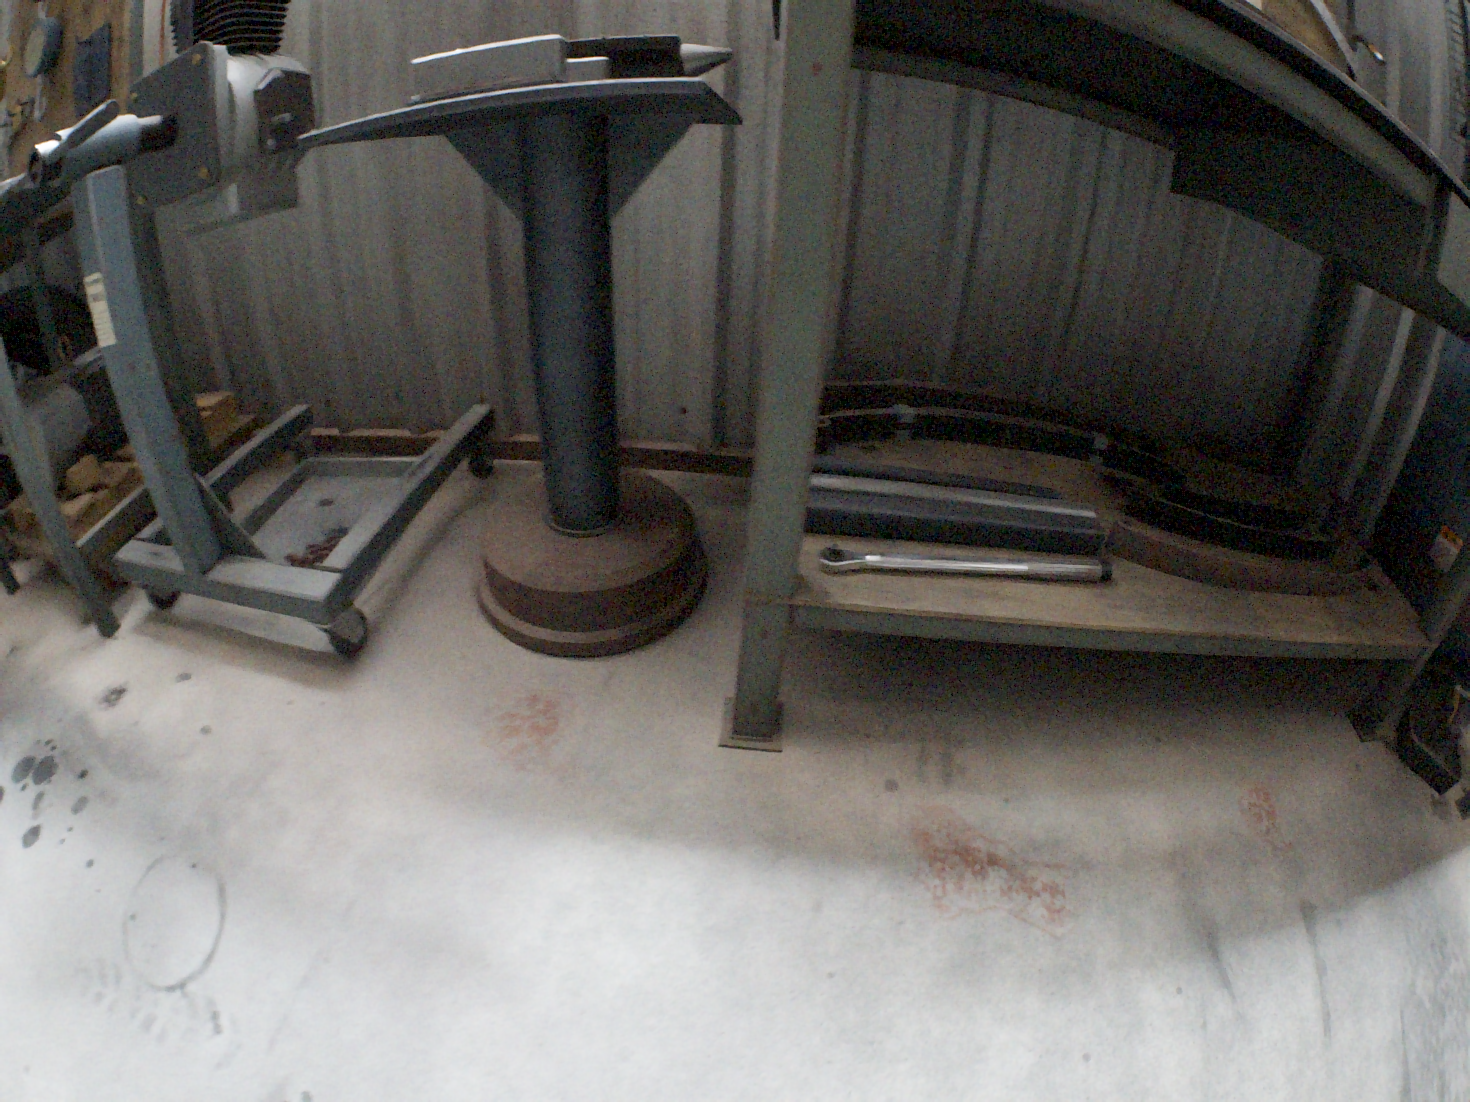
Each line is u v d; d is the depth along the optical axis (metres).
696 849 0.631
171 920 0.448
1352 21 0.367
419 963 0.492
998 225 0.939
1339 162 0.345
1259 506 0.748
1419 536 0.664
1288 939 0.433
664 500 0.978
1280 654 0.585
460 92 0.406
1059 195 0.882
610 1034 0.459
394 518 0.889
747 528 1.136
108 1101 0.230
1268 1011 0.368
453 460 1.068
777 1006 0.487
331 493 1.203
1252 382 0.991
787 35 0.323
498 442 1.306
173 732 0.665
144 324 0.542
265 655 0.814
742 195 0.983
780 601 0.614
